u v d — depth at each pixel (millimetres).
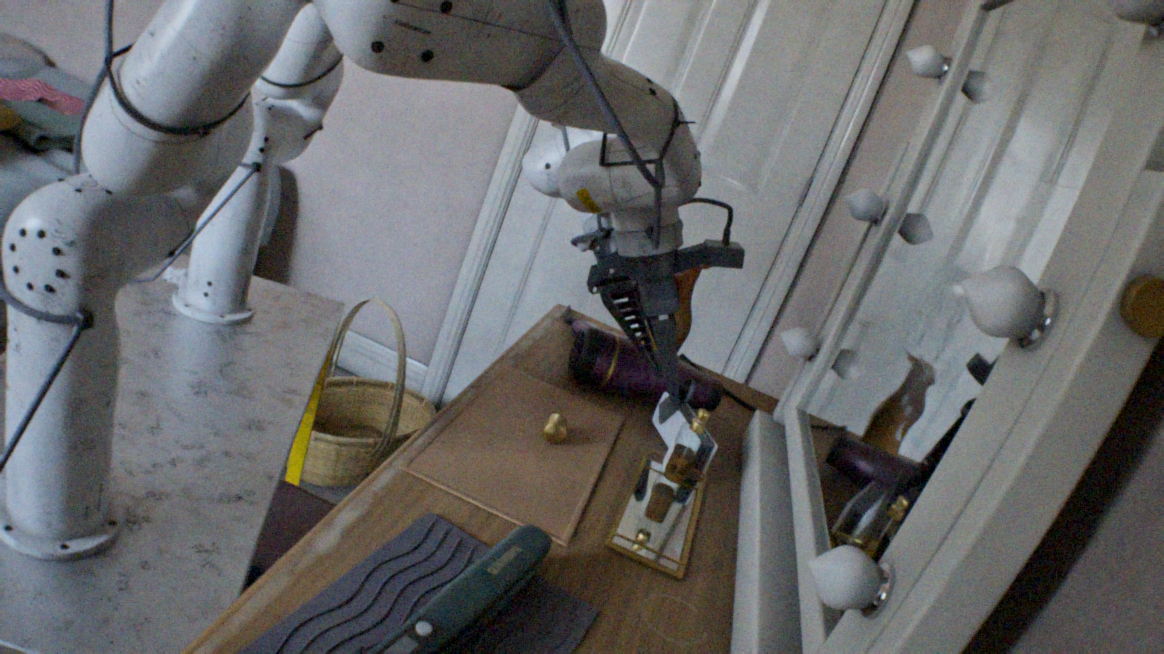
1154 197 292
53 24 2357
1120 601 333
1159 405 368
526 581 585
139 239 526
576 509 736
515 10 453
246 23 434
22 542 537
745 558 718
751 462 913
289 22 472
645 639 595
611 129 639
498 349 2314
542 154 953
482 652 514
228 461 774
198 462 751
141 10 2267
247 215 1000
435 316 2323
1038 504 338
